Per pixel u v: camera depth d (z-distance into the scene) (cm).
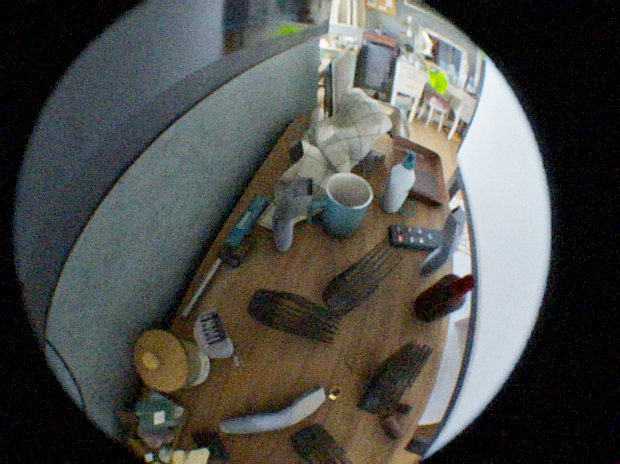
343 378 28.9
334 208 35.8
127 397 25.0
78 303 16.9
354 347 31.6
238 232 41.1
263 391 28.3
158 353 22.2
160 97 6.2
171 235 33.6
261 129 52.7
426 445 20.8
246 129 45.7
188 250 39.6
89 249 18.4
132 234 25.1
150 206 27.2
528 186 21.4
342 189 41.4
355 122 43.7
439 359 28.0
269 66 43.3
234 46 8.3
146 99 5.6
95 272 19.7
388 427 21.4
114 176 5.8
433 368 27.3
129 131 5.6
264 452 21.6
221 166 41.8
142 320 30.1
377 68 191.8
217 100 32.5
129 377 26.5
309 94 81.5
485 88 33.8
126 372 25.9
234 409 26.4
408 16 117.8
